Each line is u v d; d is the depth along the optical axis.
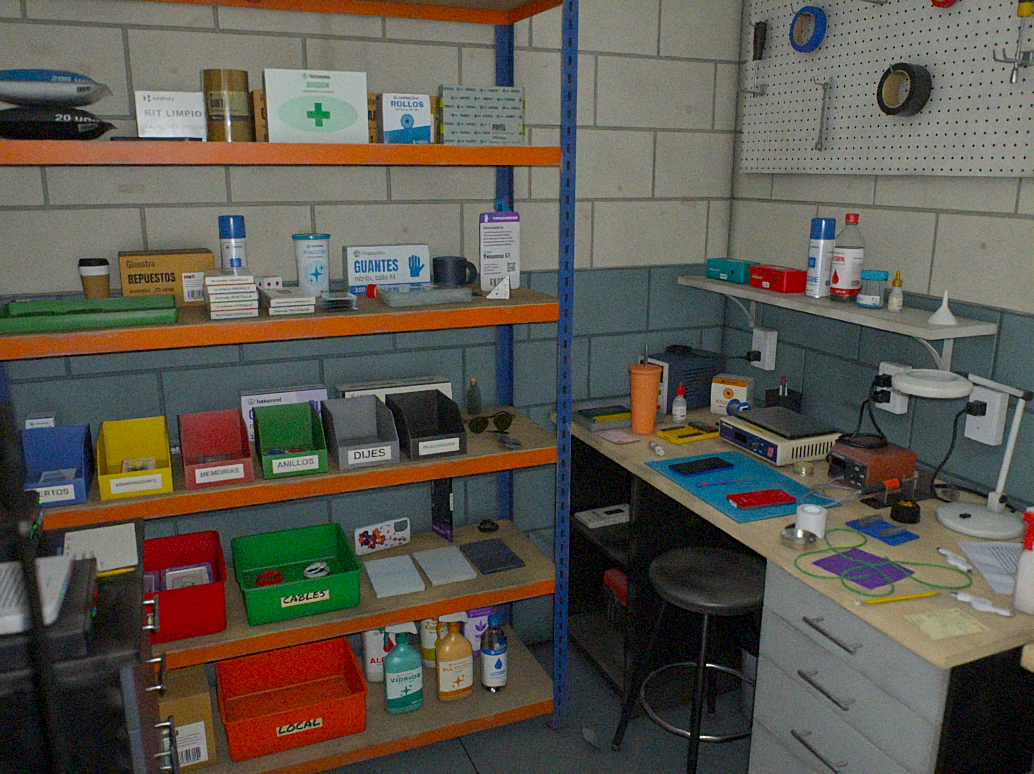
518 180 2.356
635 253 2.554
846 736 1.512
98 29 1.884
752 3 2.431
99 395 2.063
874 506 1.831
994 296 1.831
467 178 2.298
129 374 2.080
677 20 2.430
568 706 2.428
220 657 1.903
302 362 2.239
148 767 1.351
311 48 2.067
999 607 1.417
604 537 2.496
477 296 2.120
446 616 2.229
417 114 1.885
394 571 2.203
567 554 2.203
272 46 2.032
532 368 2.509
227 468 1.838
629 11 2.367
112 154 1.588
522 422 2.315
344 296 1.902
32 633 0.815
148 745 1.402
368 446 1.953
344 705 2.109
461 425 2.067
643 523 2.226
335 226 2.191
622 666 2.470
